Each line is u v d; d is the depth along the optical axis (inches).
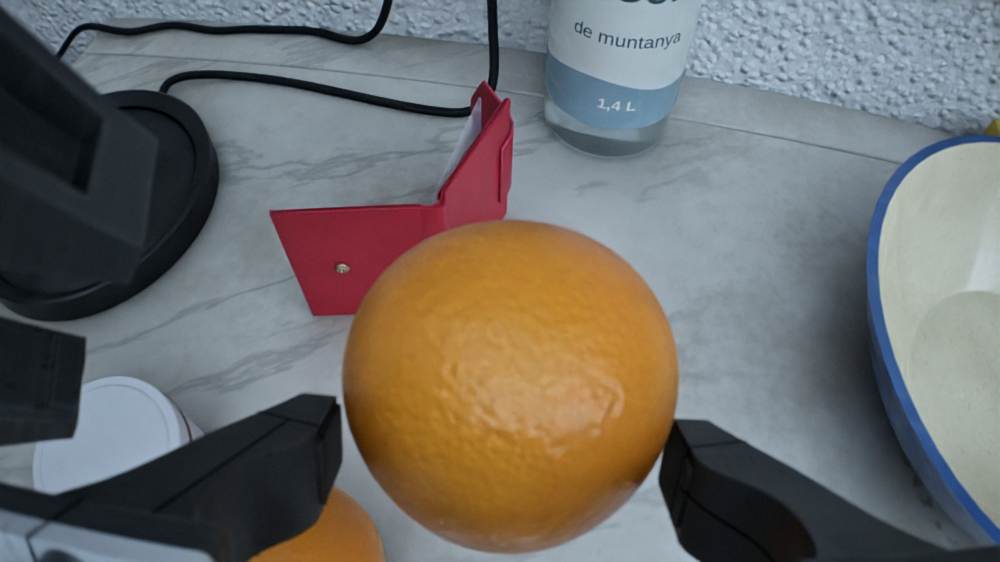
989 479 11.60
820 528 4.06
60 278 13.98
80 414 10.79
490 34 16.38
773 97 18.20
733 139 17.22
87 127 2.90
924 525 11.62
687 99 18.04
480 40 19.40
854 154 17.07
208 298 14.46
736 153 16.94
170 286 14.62
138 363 13.55
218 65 18.90
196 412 12.97
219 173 16.50
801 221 15.74
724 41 17.56
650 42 13.48
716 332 14.06
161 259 14.42
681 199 16.05
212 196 15.76
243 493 4.57
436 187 16.20
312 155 16.80
